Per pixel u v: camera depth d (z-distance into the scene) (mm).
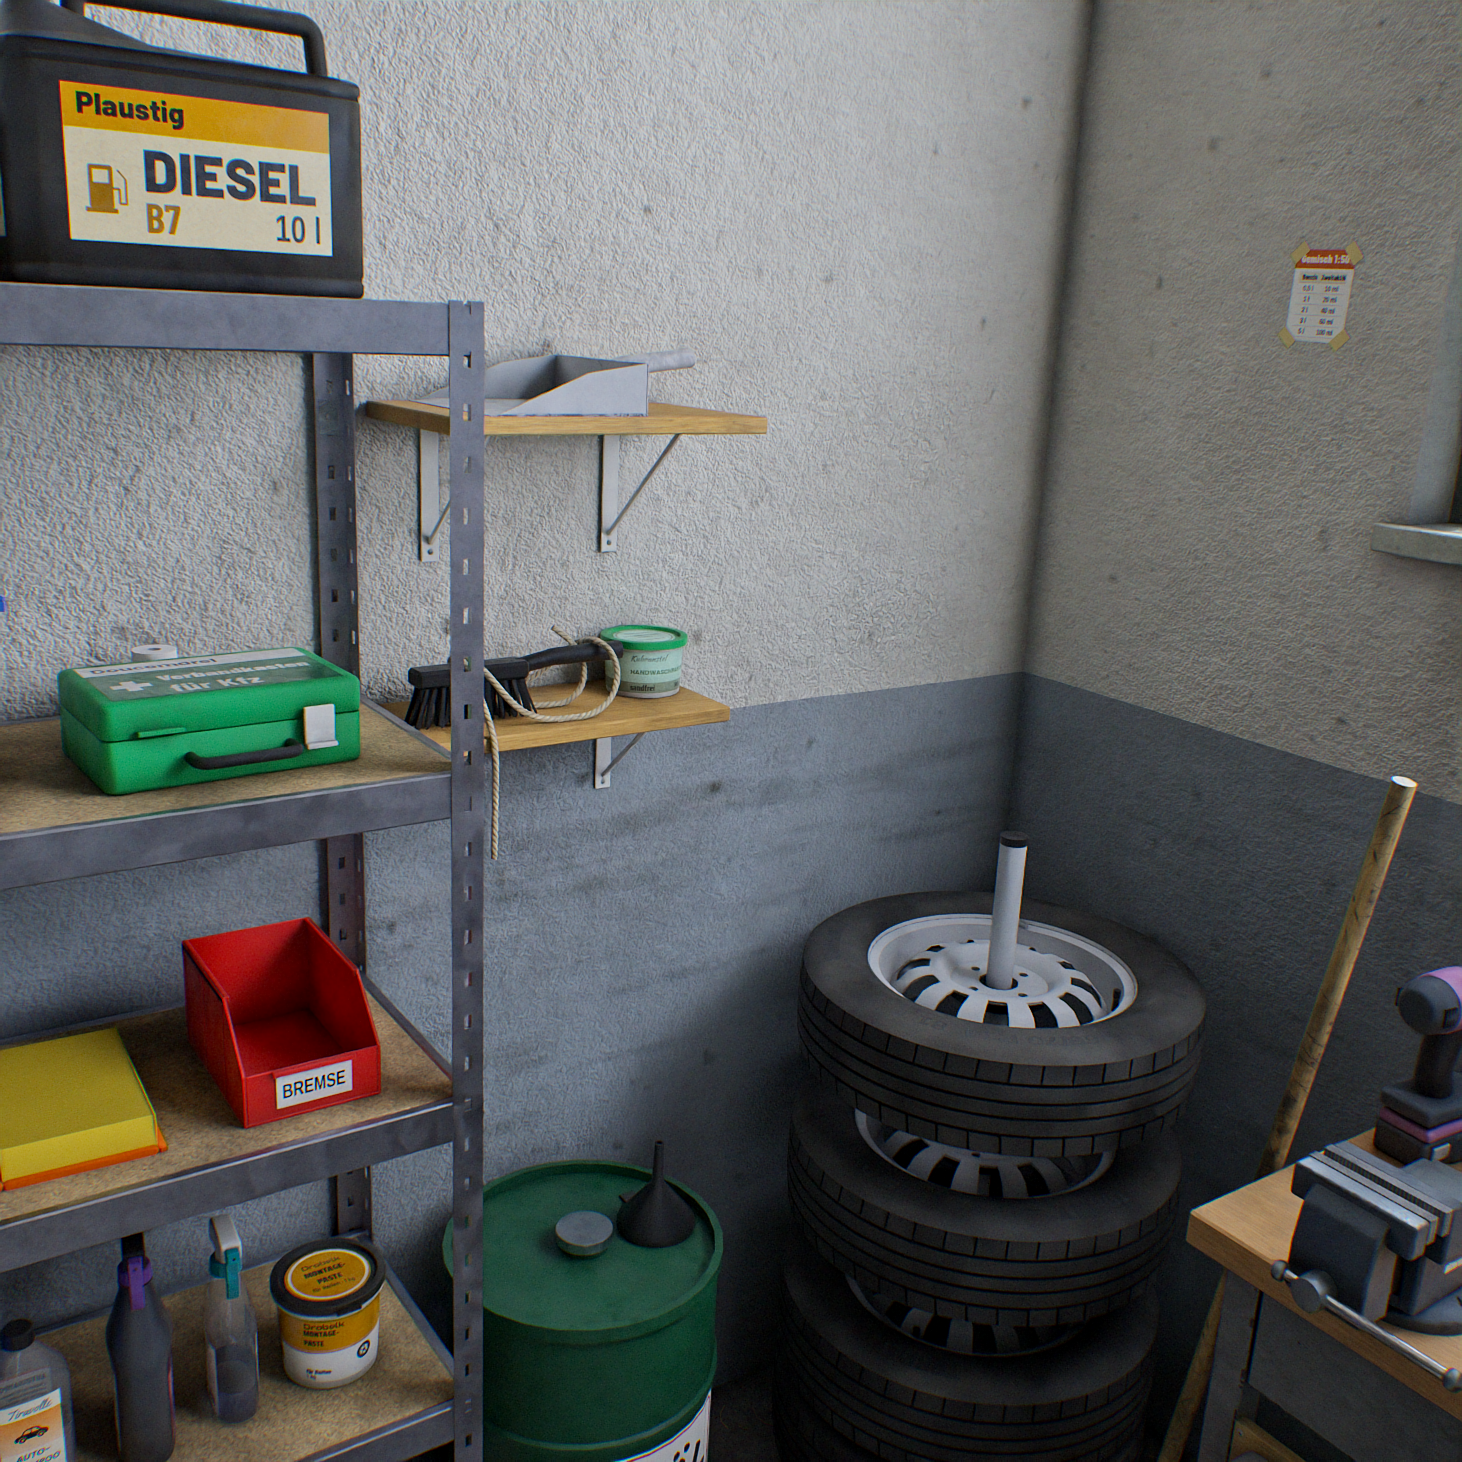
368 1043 1626
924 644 2375
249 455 1700
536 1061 2153
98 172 1277
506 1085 2134
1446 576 1877
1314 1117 2132
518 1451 1883
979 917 2327
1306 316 1995
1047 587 2451
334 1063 1569
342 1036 1701
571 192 1839
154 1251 1885
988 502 2376
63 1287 1829
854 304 2126
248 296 1272
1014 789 2568
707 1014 2313
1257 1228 1534
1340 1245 1333
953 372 2264
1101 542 2343
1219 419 2131
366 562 1810
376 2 1652
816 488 2174
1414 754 1942
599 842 2113
